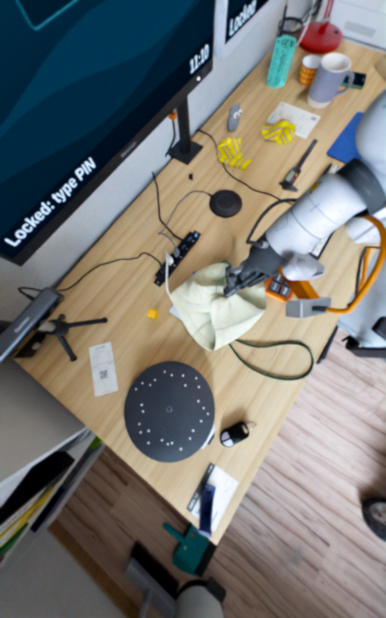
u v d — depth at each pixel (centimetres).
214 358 46.8
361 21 72.7
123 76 26.8
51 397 52.8
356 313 75.2
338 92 61.9
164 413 40.8
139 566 87.4
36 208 27.0
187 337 48.3
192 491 40.3
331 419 107.3
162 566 94.2
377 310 75.1
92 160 29.6
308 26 74.4
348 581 90.4
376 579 90.3
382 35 72.5
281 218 29.1
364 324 74.1
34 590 76.9
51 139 24.1
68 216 31.6
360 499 97.9
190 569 93.0
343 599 89.0
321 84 60.2
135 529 98.2
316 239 27.5
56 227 30.9
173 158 62.9
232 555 94.3
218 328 44.1
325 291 50.0
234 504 39.5
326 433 105.7
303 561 92.8
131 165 54.0
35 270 47.8
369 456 102.3
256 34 66.3
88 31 21.5
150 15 25.4
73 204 31.1
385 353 61.9
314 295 29.1
